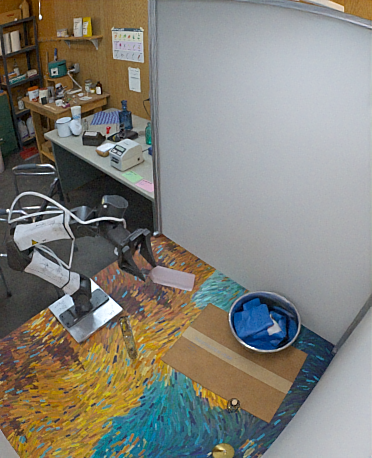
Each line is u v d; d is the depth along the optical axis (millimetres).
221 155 1005
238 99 849
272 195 941
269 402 891
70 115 2670
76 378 952
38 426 802
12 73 3493
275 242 1024
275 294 1101
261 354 1028
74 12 2552
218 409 885
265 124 832
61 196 2174
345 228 806
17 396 872
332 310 975
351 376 455
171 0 793
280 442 655
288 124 781
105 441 792
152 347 1058
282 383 939
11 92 3738
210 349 1049
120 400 904
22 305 2107
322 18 551
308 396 891
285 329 1057
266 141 859
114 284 1265
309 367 980
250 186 985
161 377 972
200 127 1005
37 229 857
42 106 2680
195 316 1157
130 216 2869
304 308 1068
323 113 693
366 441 183
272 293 1105
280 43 665
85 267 2407
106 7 2241
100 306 1163
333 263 890
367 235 762
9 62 3458
